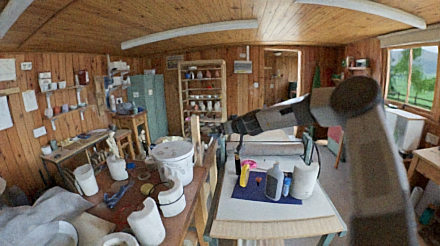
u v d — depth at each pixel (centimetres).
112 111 204.3
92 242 37.5
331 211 53.8
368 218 11.8
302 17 146.2
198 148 106.2
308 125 333.6
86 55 172.4
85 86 175.2
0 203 33.9
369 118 19.0
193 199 70.9
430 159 65.7
